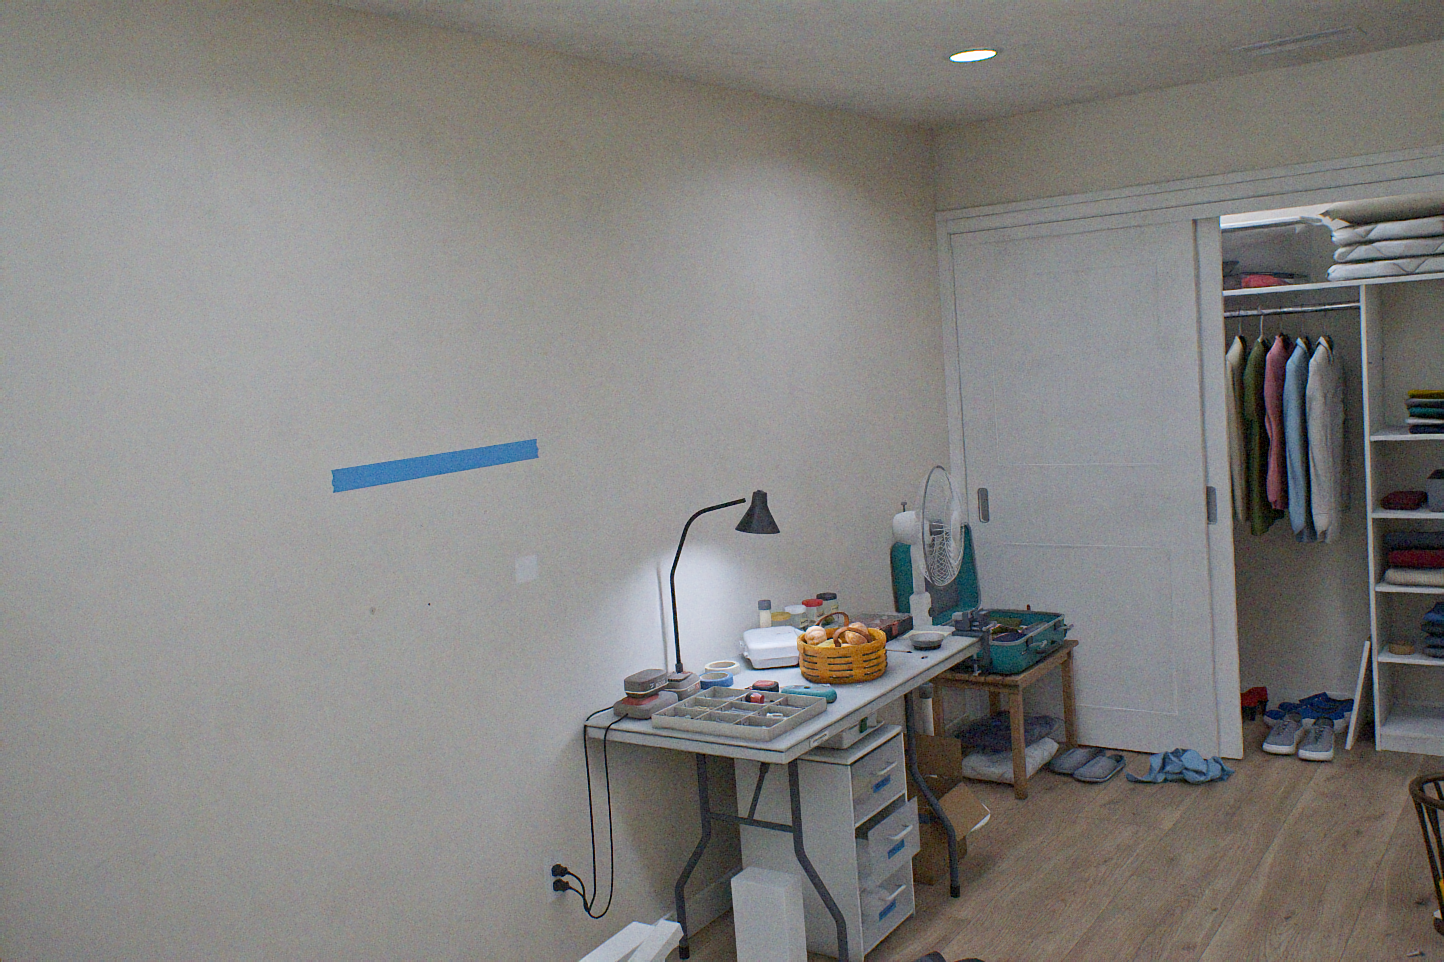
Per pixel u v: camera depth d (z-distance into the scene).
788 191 4.254
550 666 3.288
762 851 3.645
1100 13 3.388
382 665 2.846
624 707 3.348
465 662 3.048
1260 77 4.461
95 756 2.319
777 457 4.181
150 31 2.422
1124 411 4.865
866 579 4.662
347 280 2.780
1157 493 4.833
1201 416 4.731
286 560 2.646
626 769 3.533
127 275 2.377
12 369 2.209
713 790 3.868
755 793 3.464
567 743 3.338
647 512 3.621
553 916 3.289
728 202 3.968
